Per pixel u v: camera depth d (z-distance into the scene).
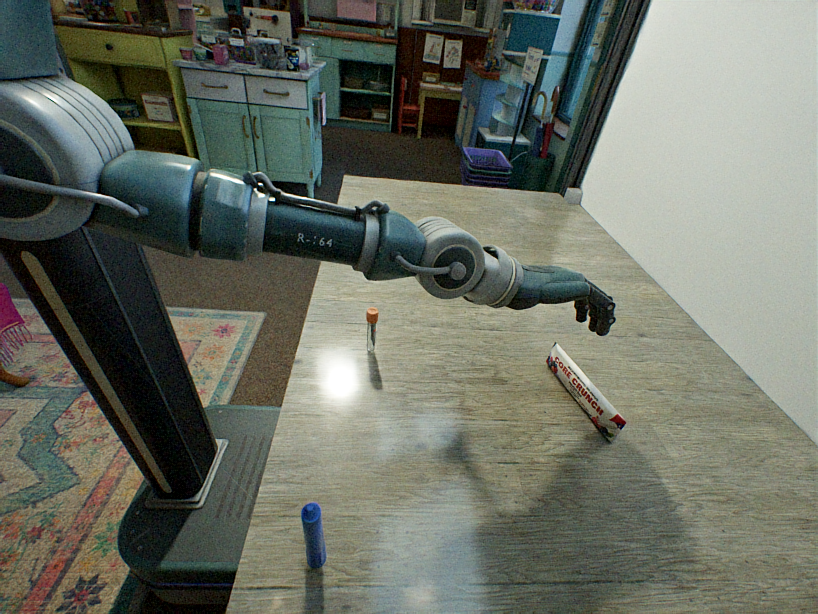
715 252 0.698
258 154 2.422
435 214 1.010
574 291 0.408
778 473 0.483
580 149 1.116
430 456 0.453
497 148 3.015
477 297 0.384
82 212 0.248
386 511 0.399
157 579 0.754
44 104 0.224
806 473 0.487
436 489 0.422
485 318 0.676
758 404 0.576
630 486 0.449
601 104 1.043
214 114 2.280
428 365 0.571
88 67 2.238
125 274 0.540
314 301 0.665
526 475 0.446
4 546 0.926
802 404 0.545
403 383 0.539
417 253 0.339
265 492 0.402
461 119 3.928
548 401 0.539
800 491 0.466
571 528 0.404
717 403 0.569
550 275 0.417
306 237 0.315
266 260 2.051
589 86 2.266
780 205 0.589
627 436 0.505
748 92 0.651
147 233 0.271
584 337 0.661
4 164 0.221
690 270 0.751
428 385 0.540
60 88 0.251
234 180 0.291
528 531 0.397
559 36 2.838
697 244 0.738
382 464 0.439
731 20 0.690
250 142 2.377
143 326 0.589
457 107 4.808
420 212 1.010
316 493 0.406
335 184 3.014
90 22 2.059
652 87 0.885
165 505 0.811
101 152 0.255
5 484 1.036
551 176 2.751
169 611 0.865
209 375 1.396
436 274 0.350
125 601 0.867
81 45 2.057
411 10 4.215
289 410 0.484
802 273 0.554
